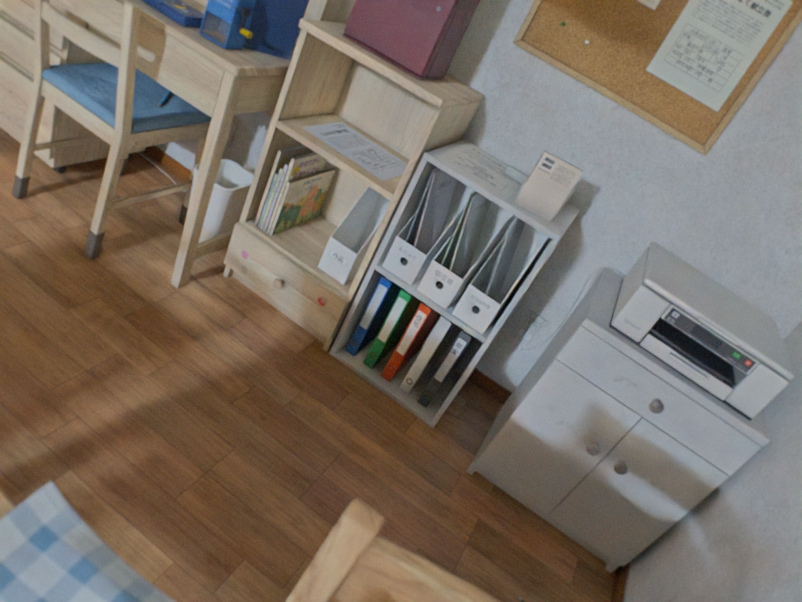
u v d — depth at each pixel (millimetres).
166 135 1707
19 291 1501
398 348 1787
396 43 1446
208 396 1513
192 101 1507
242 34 1462
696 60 1415
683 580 1278
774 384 1242
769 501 1162
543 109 1635
